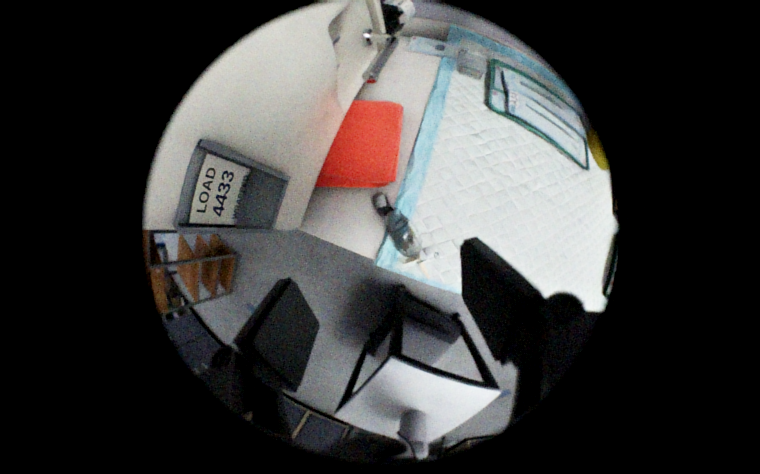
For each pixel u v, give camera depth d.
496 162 0.244
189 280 0.925
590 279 0.203
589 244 0.207
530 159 0.233
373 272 1.185
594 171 0.199
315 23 0.056
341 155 0.260
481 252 0.052
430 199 0.260
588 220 0.208
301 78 0.089
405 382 0.416
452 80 0.252
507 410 0.966
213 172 0.079
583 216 0.212
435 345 0.812
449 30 0.205
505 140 0.241
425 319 0.920
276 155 0.134
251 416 0.747
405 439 0.279
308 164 0.188
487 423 0.991
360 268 1.197
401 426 0.352
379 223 0.272
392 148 0.243
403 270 0.264
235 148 0.090
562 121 0.202
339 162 0.260
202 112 0.051
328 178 0.268
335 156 0.261
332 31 0.112
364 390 0.434
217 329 1.468
